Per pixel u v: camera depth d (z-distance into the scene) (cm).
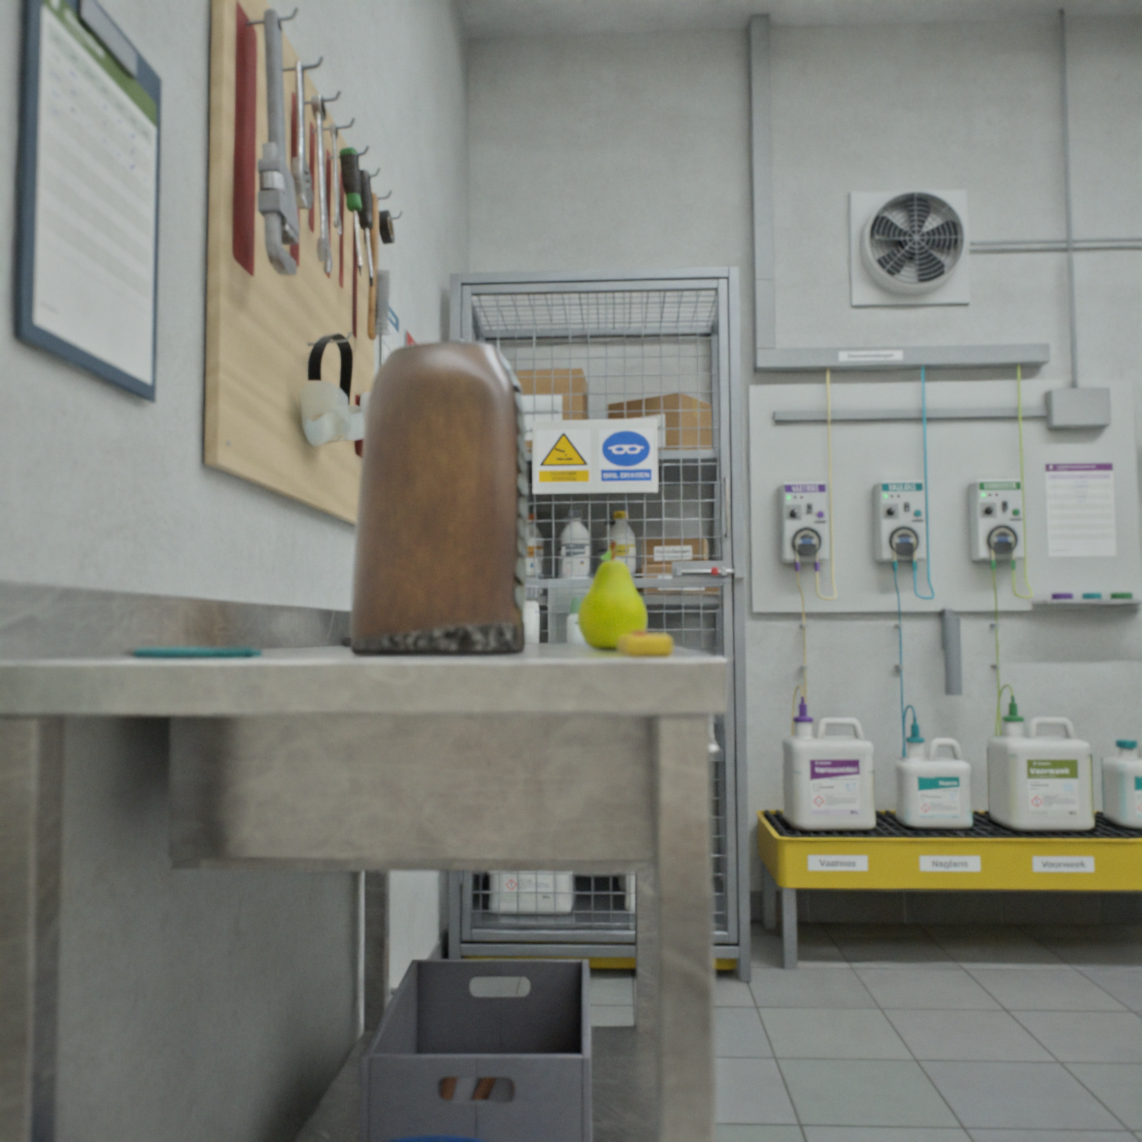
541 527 334.2
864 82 337.7
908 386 328.5
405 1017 159.0
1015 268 331.5
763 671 327.7
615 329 333.0
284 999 148.4
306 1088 158.4
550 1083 131.6
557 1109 131.4
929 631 325.9
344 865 94.7
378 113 212.7
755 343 328.5
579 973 170.3
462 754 94.2
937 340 331.3
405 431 91.3
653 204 338.8
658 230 338.2
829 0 326.1
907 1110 195.3
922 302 330.7
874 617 327.0
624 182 339.8
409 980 162.8
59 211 87.9
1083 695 322.3
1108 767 293.0
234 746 95.3
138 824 103.9
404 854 93.9
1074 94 334.0
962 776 285.9
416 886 245.0
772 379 333.3
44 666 74.5
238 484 132.2
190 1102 115.8
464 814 93.8
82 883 93.0
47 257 85.9
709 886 72.3
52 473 88.7
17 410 83.6
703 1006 71.8
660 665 72.2
